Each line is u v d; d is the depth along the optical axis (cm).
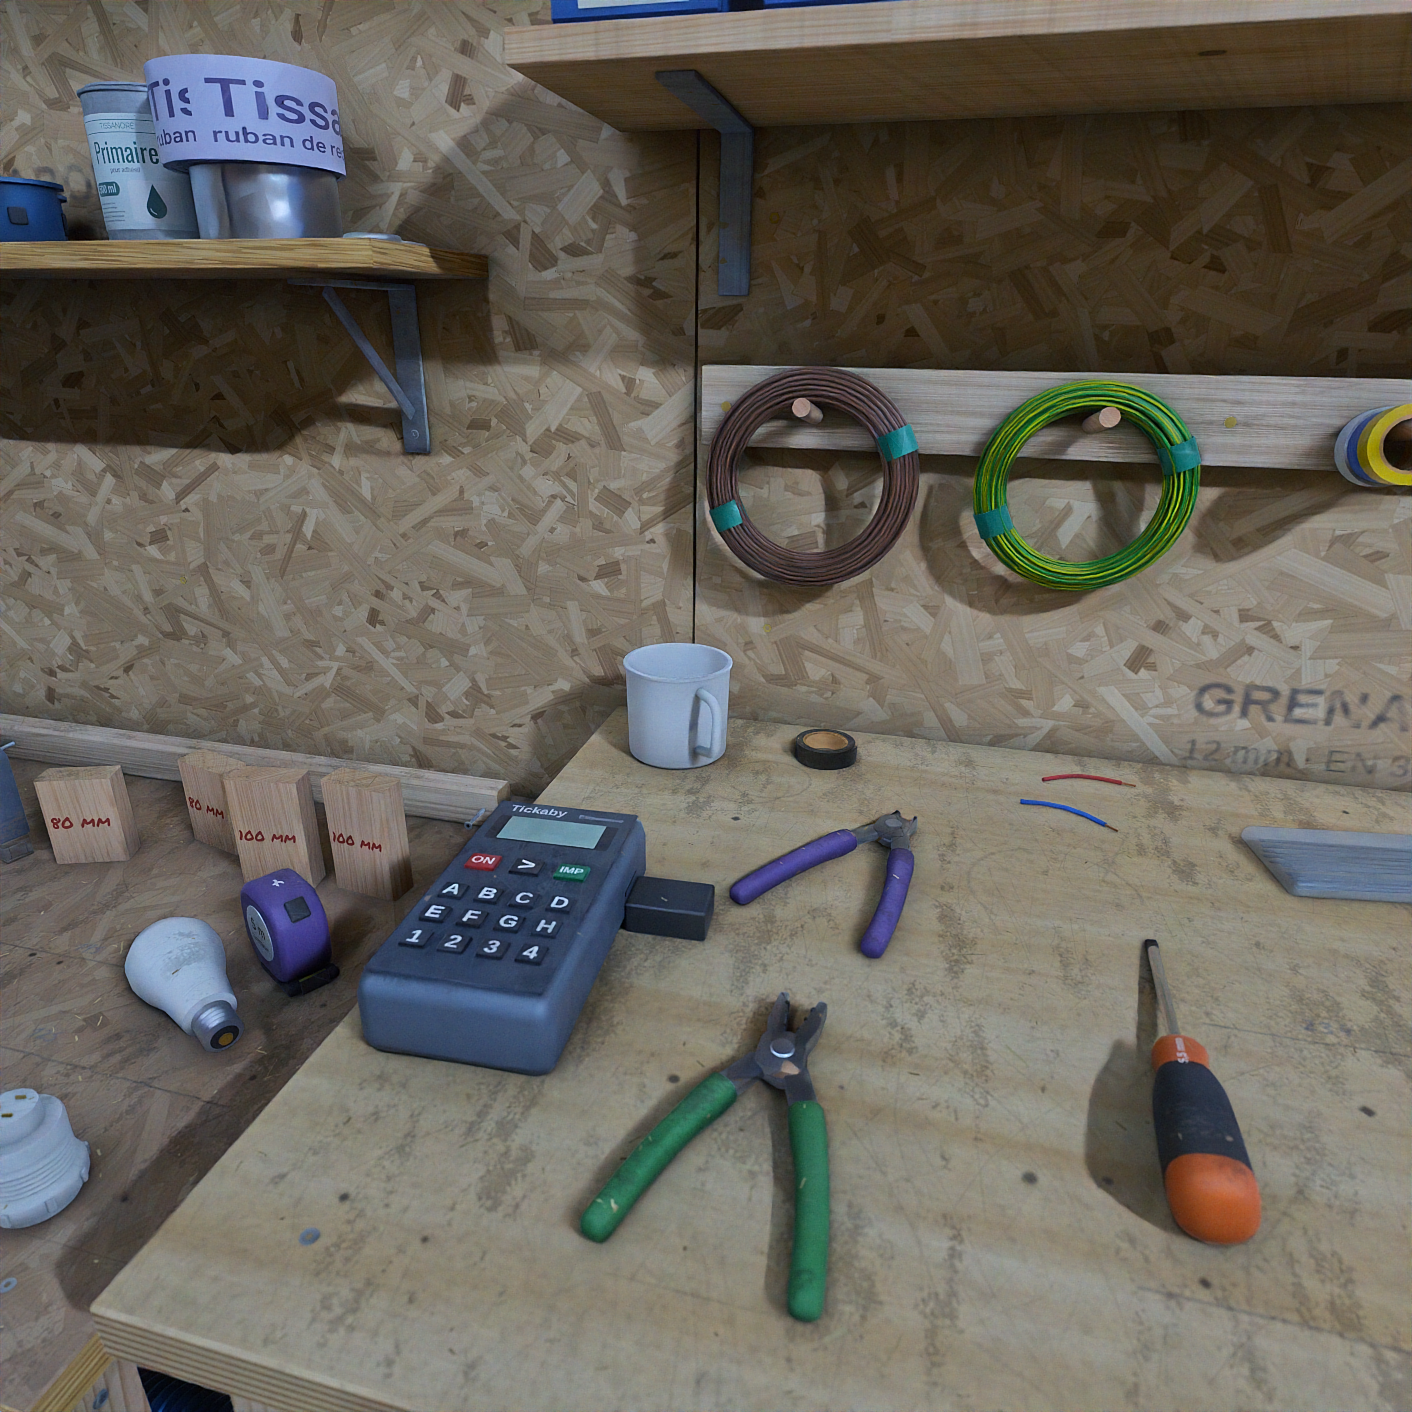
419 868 80.4
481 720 91.9
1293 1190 38.5
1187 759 75.9
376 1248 35.7
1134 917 56.1
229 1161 39.3
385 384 76.9
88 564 97.1
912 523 74.5
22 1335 43.3
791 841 64.0
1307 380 62.6
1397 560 66.9
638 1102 42.5
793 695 82.6
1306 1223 37.1
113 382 88.4
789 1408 30.6
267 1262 35.1
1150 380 64.9
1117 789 71.6
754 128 67.2
